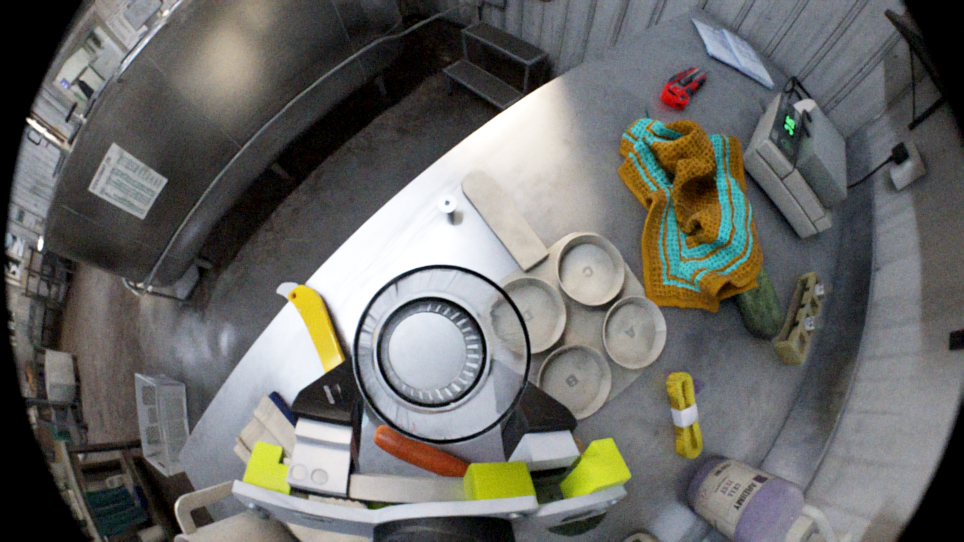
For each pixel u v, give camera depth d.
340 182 1.362
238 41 0.526
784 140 0.255
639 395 0.260
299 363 0.274
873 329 0.158
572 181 0.322
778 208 0.303
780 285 0.282
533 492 0.083
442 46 1.637
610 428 0.252
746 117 0.361
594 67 0.377
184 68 0.425
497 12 1.108
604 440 0.116
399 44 1.096
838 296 0.253
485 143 0.337
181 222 0.763
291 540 0.203
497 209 0.302
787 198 0.278
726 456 0.231
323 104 1.035
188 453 0.229
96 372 1.001
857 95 0.252
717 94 0.373
